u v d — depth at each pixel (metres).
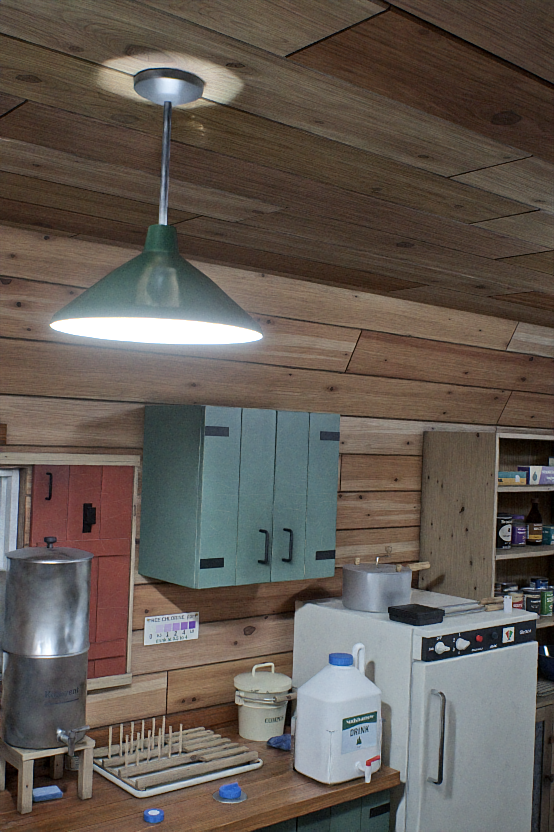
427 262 2.524
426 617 2.734
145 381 2.739
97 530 2.649
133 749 2.681
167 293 1.172
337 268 2.654
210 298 1.199
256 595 3.057
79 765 2.330
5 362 2.444
